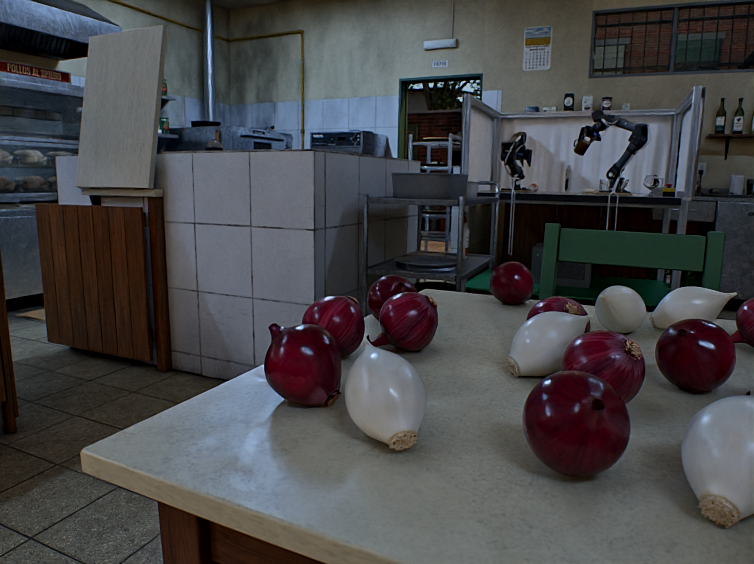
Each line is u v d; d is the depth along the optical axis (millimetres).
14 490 1681
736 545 332
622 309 776
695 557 322
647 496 388
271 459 436
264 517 363
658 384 610
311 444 462
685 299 795
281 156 2341
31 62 4424
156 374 2738
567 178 3603
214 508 382
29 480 1742
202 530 458
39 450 1939
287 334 531
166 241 2694
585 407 380
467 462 436
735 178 4465
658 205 3300
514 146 3449
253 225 2458
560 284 4017
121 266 2714
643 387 600
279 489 393
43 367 2799
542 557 323
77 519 1548
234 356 2624
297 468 423
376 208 2893
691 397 572
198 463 427
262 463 429
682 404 553
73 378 2656
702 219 4292
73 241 2821
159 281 2684
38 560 1371
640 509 372
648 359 698
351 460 436
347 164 2555
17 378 2635
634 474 418
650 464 433
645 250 1219
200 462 428
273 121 6494
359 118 6029
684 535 343
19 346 3139
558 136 4500
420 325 685
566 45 5050
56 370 2760
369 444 464
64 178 2941
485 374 638
